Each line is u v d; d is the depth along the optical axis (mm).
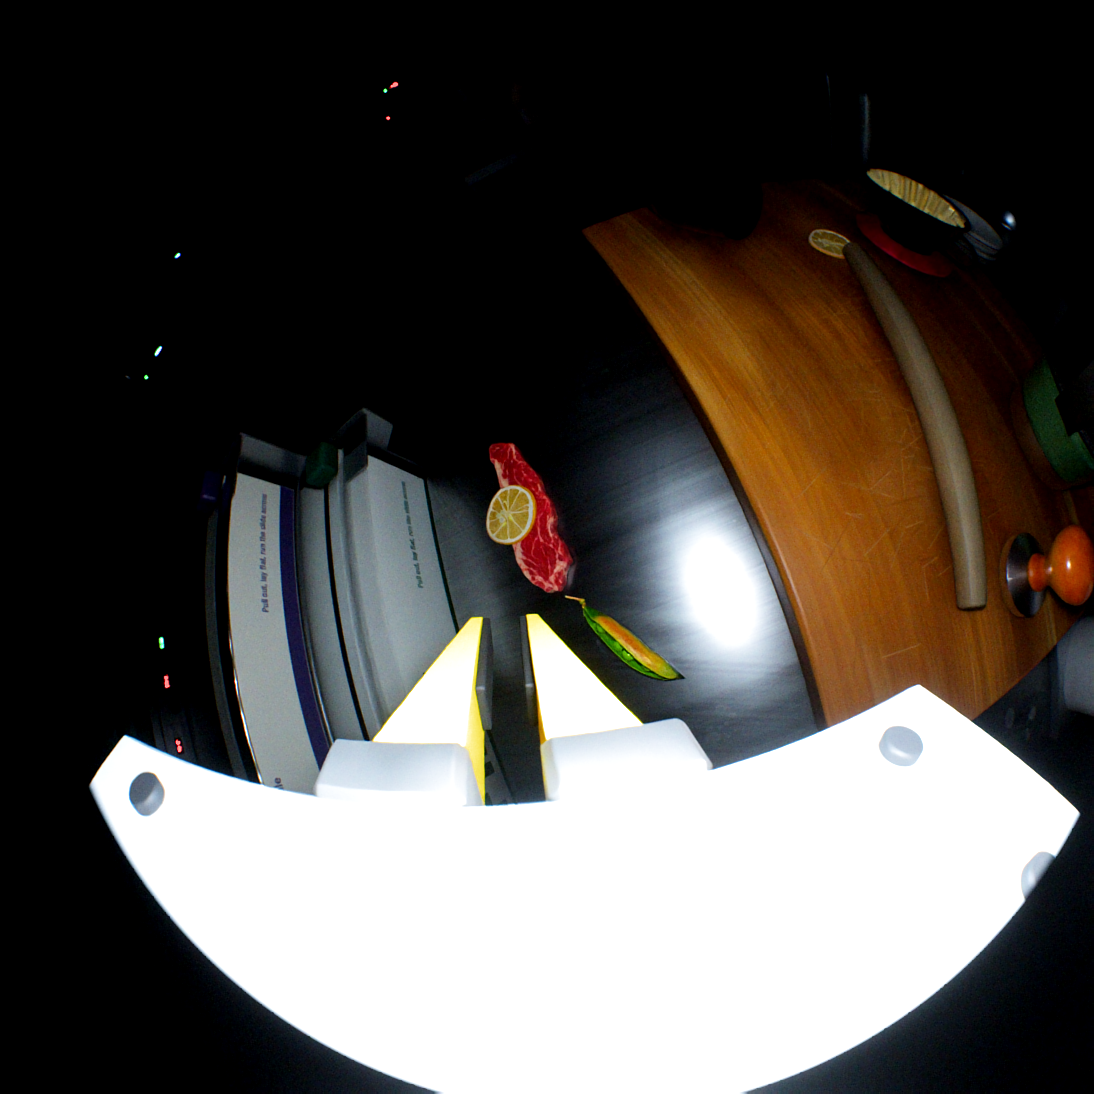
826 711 178
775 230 215
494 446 310
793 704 219
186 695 770
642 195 687
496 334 344
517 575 296
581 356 305
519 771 276
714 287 228
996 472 144
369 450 289
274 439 1408
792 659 224
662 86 288
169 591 1049
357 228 1626
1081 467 68
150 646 662
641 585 264
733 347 219
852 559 182
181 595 904
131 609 836
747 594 240
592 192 746
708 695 239
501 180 628
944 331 159
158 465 1109
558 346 315
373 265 2053
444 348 368
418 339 1766
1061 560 77
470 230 1875
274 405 1622
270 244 1266
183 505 1030
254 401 1457
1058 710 103
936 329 162
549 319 324
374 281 2217
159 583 1017
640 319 276
